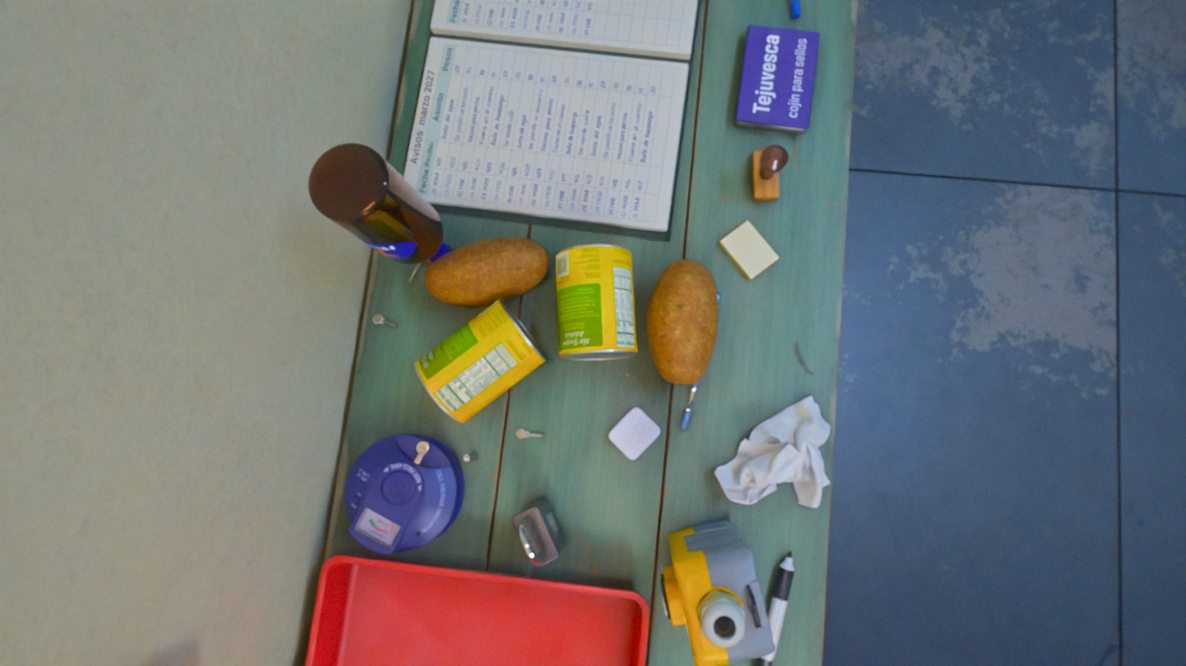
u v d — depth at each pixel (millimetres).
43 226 318
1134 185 1382
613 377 636
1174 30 1430
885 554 1296
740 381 630
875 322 1366
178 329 417
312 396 596
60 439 339
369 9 633
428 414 640
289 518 576
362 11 619
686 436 624
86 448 356
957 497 1305
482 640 603
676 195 661
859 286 1379
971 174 1403
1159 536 1276
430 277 592
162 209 393
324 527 645
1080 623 1259
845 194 653
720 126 670
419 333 652
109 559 379
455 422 637
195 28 406
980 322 1355
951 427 1326
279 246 520
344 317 644
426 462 602
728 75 678
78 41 327
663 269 650
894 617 1277
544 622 603
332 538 626
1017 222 1383
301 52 524
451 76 681
